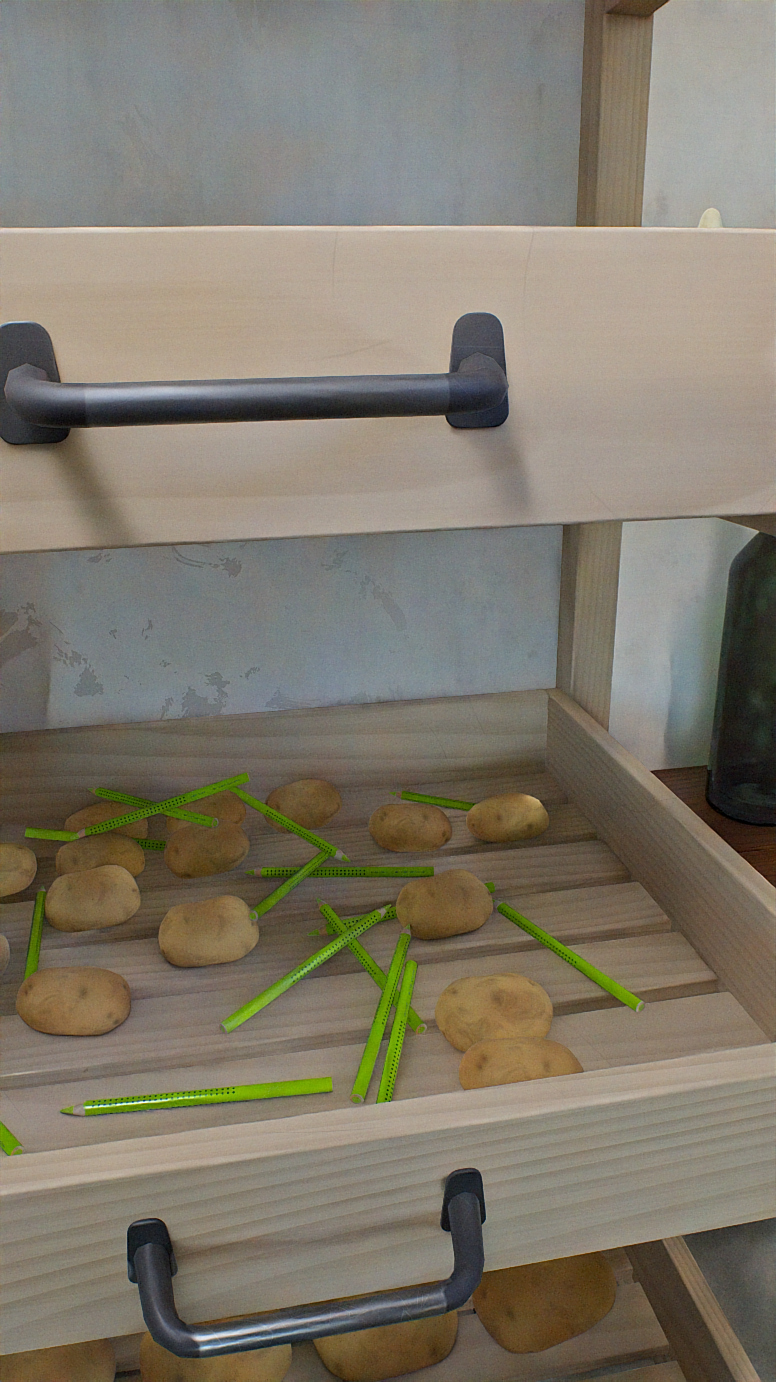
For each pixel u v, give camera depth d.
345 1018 0.472
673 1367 0.576
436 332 0.236
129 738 0.676
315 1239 0.331
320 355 0.233
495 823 0.616
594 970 0.494
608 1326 0.602
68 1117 0.413
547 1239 0.351
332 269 0.227
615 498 0.259
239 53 0.578
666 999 0.493
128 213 0.597
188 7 0.565
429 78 0.601
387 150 0.611
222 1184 0.315
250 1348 0.290
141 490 0.237
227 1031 0.460
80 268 0.218
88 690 0.695
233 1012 0.478
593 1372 0.712
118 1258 0.318
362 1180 0.325
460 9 0.591
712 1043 0.449
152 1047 0.455
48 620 0.673
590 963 0.510
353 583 0.703
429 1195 0.333
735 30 0.622
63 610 0.673
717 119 0.639
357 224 0.622
